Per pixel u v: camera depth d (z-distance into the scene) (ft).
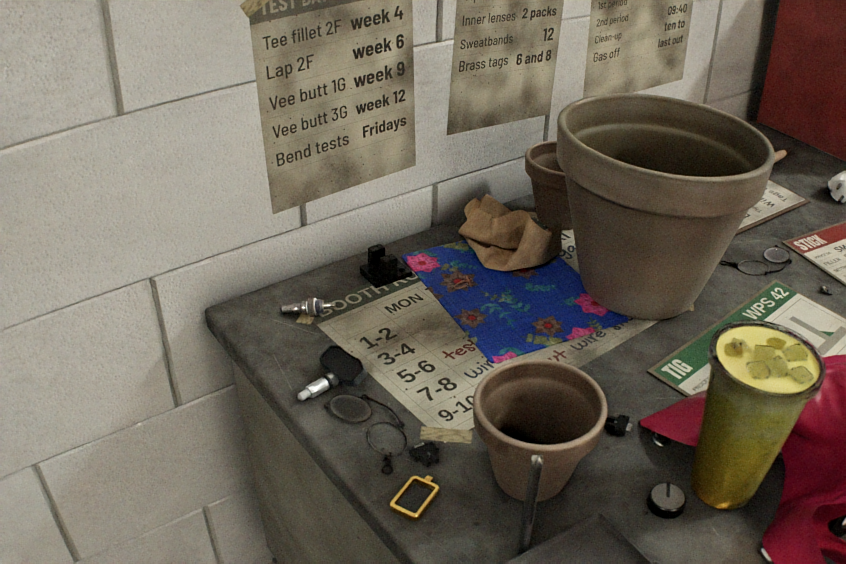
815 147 4.508
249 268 3.197
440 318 3.052
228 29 2.638
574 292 3.196
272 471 3.283
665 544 2.175
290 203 3.153
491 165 3.737
